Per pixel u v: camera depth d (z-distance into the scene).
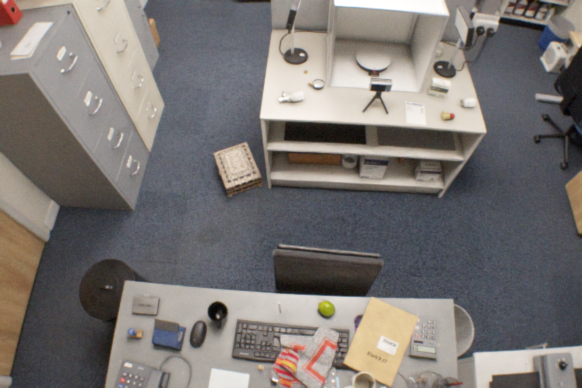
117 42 2.070
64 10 1.538
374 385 1.249
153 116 2.651
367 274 1.464
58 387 1.950
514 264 2.280
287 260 1.437
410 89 1.978
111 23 1.966
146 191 2.577
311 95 1.965
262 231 2.427
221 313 1.468
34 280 2.266
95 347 2.074
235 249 2.371
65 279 2.274
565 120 2.865
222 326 1.450
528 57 3.240
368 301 1.488
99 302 1.648
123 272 1.725
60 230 2.440
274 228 2.435
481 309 2.153
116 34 2.043
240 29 3.382
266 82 2.015
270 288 2.251
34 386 1.944
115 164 2.199
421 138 2.169
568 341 2.020
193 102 2.954
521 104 2.940
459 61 2.103
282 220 2.461
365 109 1.883
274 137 2.185
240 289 2.250
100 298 1.656
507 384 1.246
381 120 1.882
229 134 2.795
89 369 2.010
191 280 2.277
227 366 1.376
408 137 2.173
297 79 2.022
